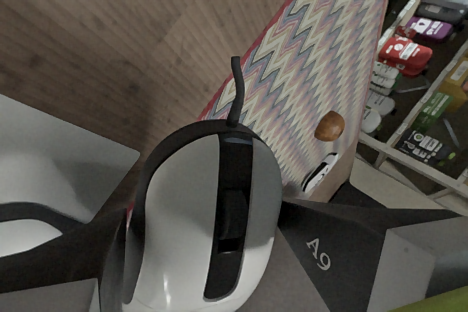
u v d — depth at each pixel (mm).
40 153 120
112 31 114
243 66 192
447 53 1502
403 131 1163
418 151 1217
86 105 124
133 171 172
